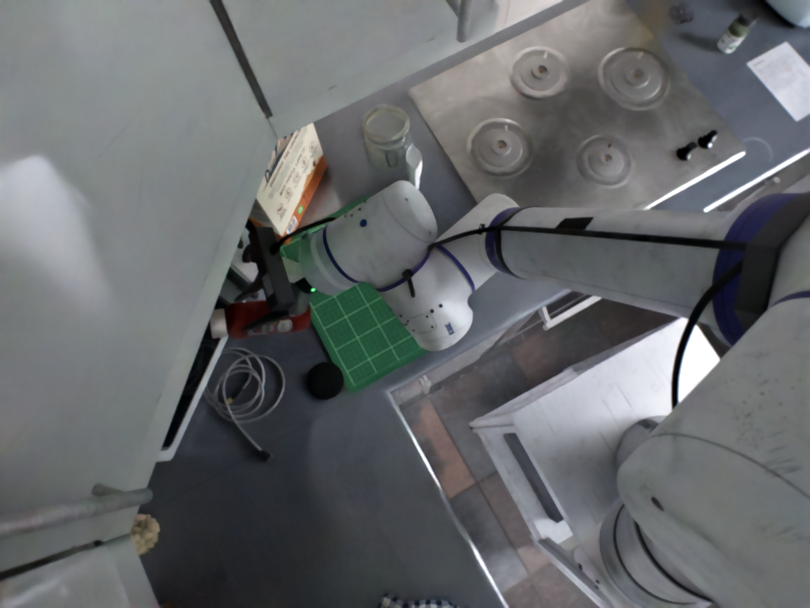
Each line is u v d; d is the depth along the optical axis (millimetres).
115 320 422
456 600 925
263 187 896
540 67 1188
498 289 1071
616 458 1007
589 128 1155
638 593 651
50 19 290
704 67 1203
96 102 341
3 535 304
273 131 636
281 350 1044
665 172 1125
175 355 535
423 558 943
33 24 281
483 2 619
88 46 322
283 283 728
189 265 516
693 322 402
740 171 1134
